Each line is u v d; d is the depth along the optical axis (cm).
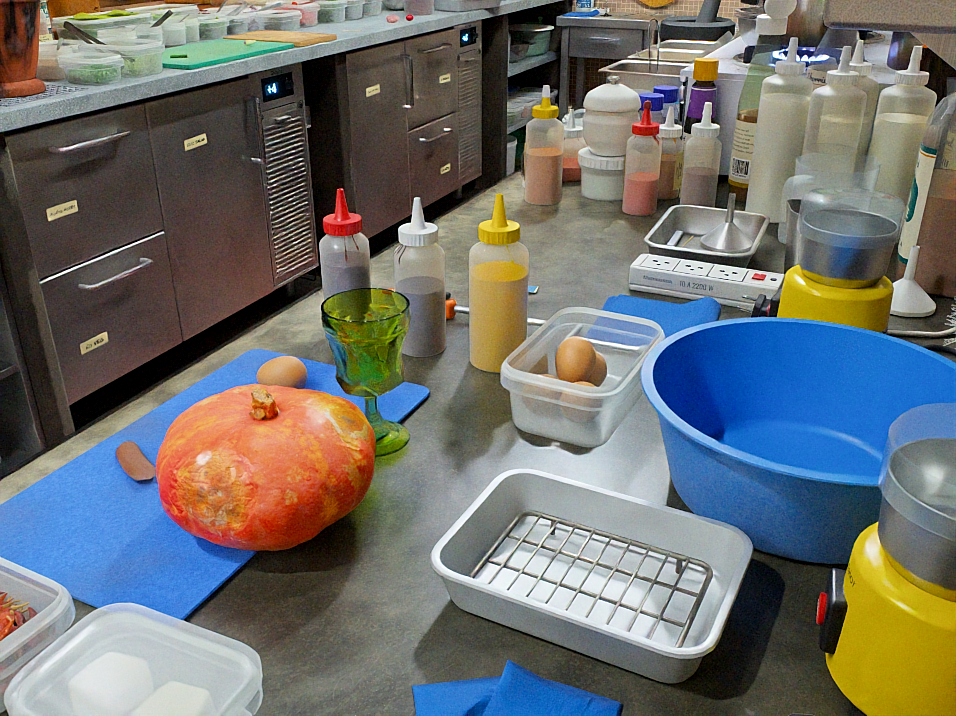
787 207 124.5
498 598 65.9
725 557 71.9
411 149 346.3
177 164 237.1
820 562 73.7
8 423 216.6
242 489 70.1
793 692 62.2
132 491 83.0
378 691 62.5
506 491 78.4
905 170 139.3
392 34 308.8
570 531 75.2
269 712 60.9
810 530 71.2
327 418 76.2
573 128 176.4
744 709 60.9
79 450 90.5
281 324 117.8
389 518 80.2
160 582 71.8
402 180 344.6
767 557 75.1
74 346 217.9
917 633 54.2
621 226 153.3
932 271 123.6
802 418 92.9
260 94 263.5
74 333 217.2
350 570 73.9
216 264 258.4
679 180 166.7
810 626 67.9
